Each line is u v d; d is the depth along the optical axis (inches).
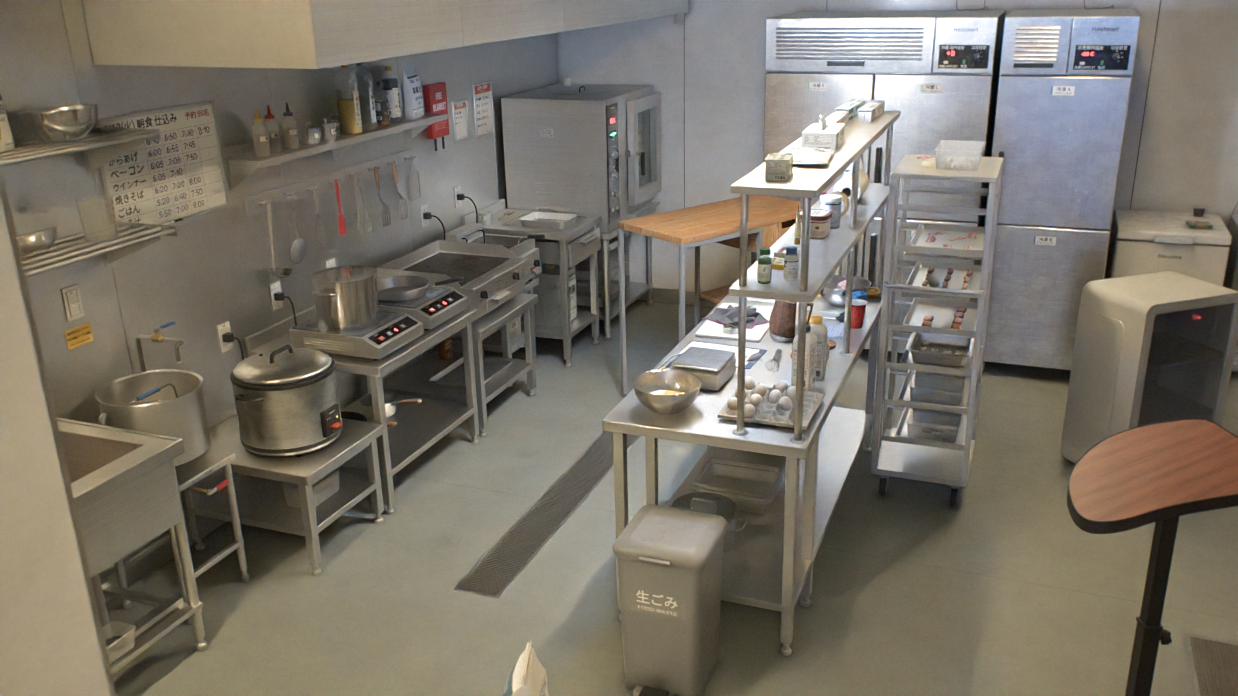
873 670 141.23
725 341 170.51
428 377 223.99
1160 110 236.98
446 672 142.75
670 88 276.14
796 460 134.46
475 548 173.00
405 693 138.82
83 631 47.45
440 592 161.04
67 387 149.93
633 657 136.10
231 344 179.44
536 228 243.54
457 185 243.67
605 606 156.56
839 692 137.14
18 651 44.41
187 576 144.35
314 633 151.84
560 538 175.42
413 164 221.63
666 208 287.35
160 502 136.76
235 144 175.70
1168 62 233.44
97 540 127.97
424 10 156.45
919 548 170.08
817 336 151.15
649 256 289.61
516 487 192.94
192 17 139.68
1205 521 176.38
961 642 146.61
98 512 127.65
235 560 171.19
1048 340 230.67
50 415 44.58
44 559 45.11
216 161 171.65
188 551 143.53
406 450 190.23
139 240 144.11
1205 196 239.26
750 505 165.10
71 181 146.96
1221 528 174.15
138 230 150.28
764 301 189.75
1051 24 210.74
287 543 175.89
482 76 249.08
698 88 273.43
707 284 290.18
